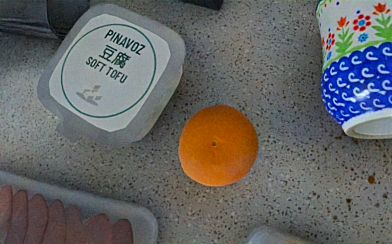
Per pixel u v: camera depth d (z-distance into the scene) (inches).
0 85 11.69
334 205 8.87
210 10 11.01
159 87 8.79
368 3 6.78
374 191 8.77
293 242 8.56
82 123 8.90
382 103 6.32
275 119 9.75
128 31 9.38
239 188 9.42
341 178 9.02
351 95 6.78
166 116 10.31
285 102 9.83
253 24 10.63
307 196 9.06
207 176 7.83
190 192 9.61
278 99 9.88
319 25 8.63
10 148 10.94
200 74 10.48
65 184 10.28
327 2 7.88
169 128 10.20
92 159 10.34
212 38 10.73
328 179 9.08
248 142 7.82
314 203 8.98
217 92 10.24
